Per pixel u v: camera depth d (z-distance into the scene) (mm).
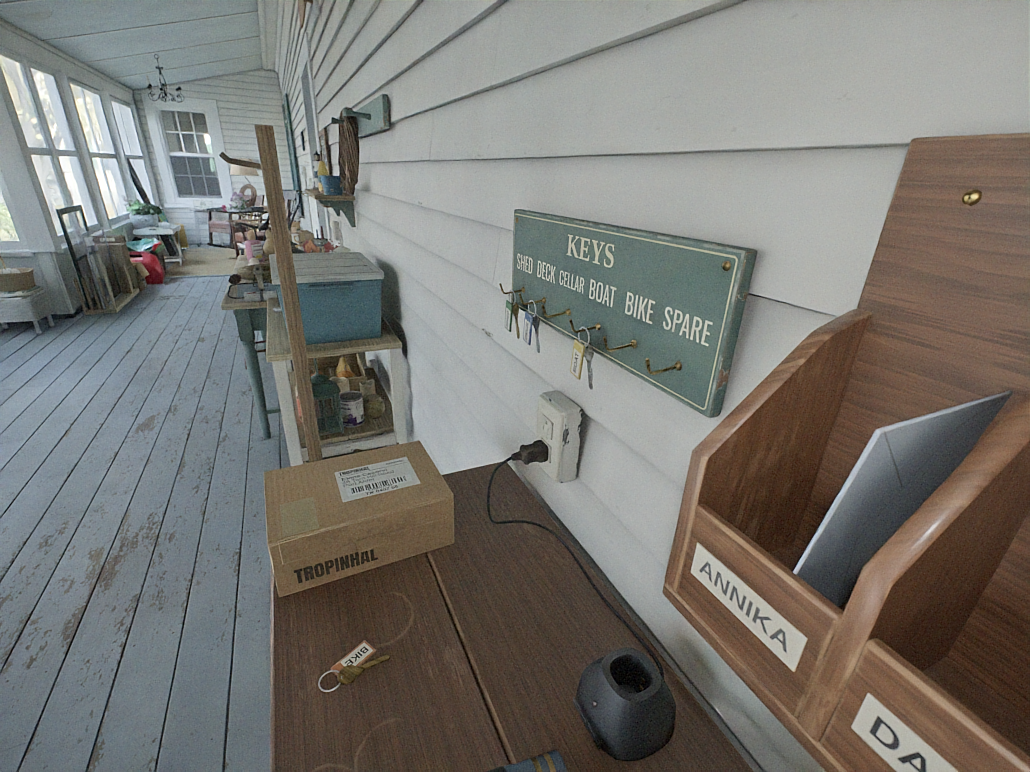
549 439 697
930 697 194
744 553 270
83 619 1537
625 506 617
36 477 2208
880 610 208
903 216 284
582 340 611
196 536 1898
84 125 5569
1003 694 272
